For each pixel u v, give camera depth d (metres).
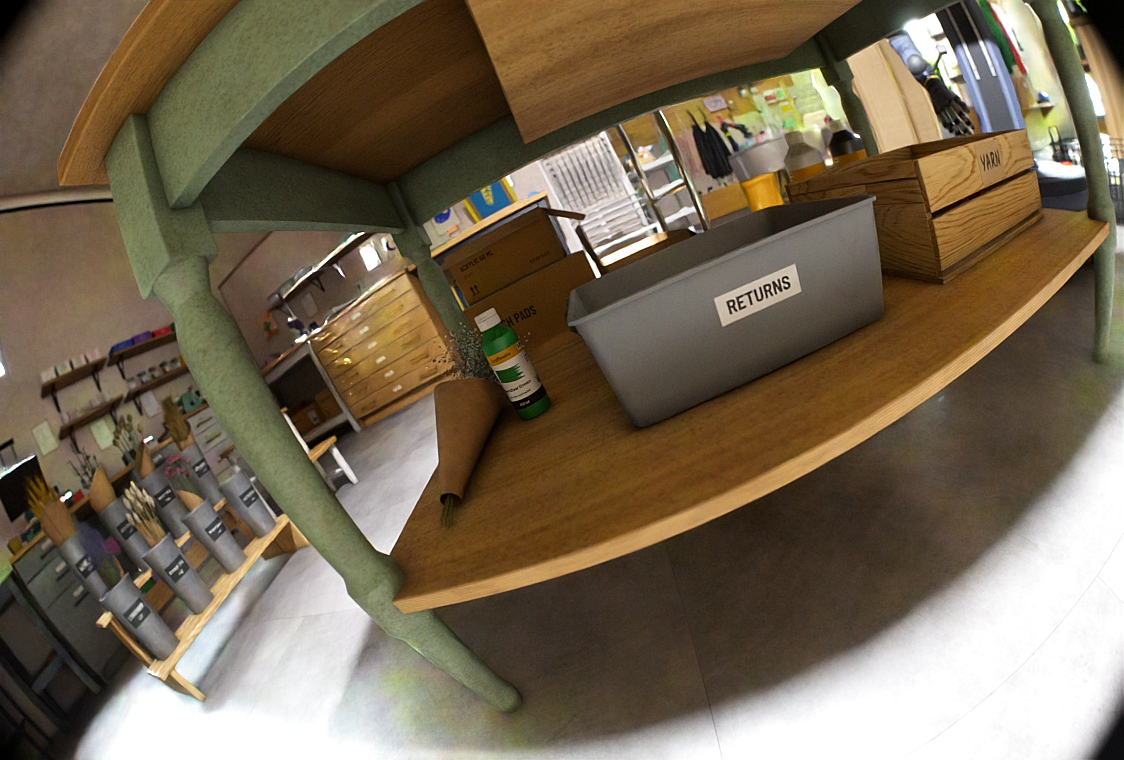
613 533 0.264
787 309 0.311
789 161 0.592
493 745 0.343
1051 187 0.254
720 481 0.255
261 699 0.510
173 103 0.152
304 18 0.141
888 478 0.400
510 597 0.591
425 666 0.507
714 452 0.287
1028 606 0.135
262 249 2.954
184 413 1.996
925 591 0.247
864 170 0.327
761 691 0.278
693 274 0.303
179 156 0.170
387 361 2.584
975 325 0.205
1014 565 0.178
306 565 1.047
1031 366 0.313
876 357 0.266
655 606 0.452
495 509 0.370
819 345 0.324
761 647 0.324
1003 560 0.194
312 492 0.273
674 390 0.351
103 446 1.498
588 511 0.301
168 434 1.773
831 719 0.209
